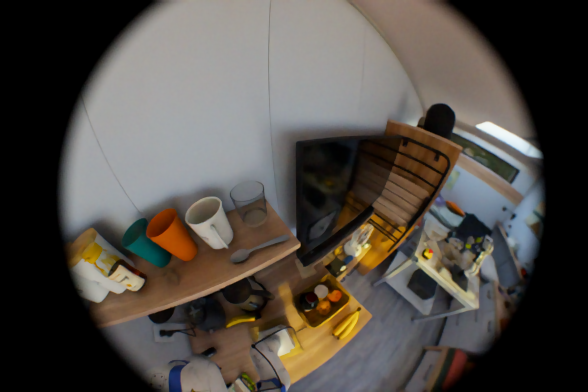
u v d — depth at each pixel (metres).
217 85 0.165
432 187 0.538
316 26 0.162
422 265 0.634
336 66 0.274
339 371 0.482
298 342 0.337
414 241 1.291
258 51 0.161
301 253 0.440
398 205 0.747
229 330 0.345
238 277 0.201
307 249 0.452
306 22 0.146
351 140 0.270
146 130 0.117
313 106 0.324
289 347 0.284
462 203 1.246
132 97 0.067
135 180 0.135
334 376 0.443
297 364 0.254
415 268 1.119
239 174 0.308
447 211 1.299
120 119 0.067
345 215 0.506
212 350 0.220
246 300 0.348
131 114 0.080
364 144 0.315
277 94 0.250
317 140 0.217
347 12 0.143
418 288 0.829
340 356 0.617
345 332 0.353
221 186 0.292
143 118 0.102
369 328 0.820
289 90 0.259
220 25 0.083
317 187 0.284
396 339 0.630
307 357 0.282
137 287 0.095
